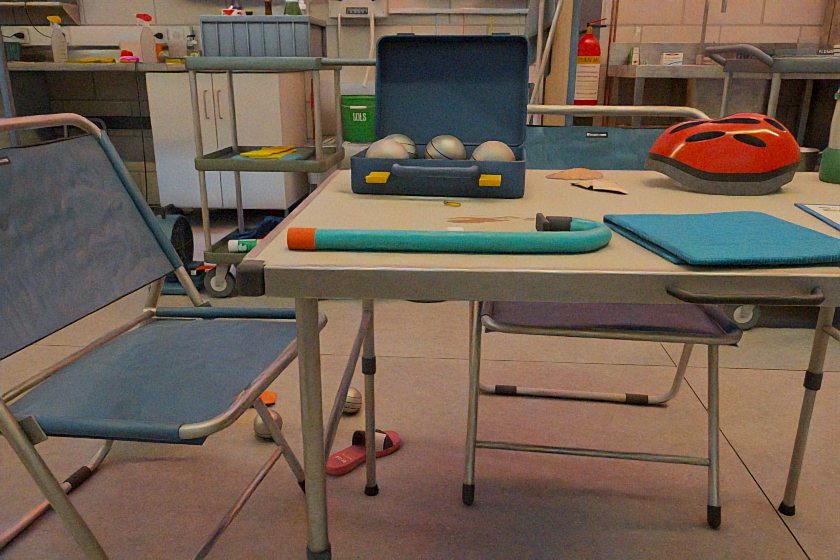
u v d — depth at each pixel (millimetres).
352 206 953
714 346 1413
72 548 1295
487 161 997
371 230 718
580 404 1857
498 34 1161
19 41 4143
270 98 3570
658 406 1848
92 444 1650
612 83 3938
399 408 1830
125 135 4337
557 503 1435
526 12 3913
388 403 1857
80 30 4108
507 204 972
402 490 1477
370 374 1367
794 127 4030
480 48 1197
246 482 1502
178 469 1550
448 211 923
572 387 1955
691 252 676
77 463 1571
